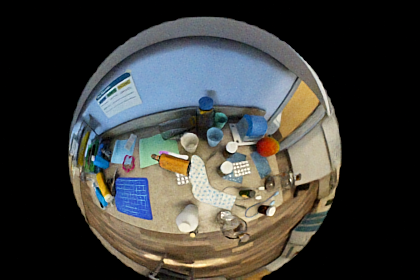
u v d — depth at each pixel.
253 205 0.365
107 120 0.316
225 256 0.770
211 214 0.352
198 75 0.283
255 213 0.350
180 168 0.357
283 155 1.502
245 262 0.613
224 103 0.452
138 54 0.096
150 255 0.609
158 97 0.347
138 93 0.282
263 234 0.919
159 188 0.380
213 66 0.244
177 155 0.428
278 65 0.155
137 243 0.691
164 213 0.338
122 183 0.359
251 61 0.196
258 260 0.558
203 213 0.352
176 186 0.390
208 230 0.320
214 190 0.384
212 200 0.369
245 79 0.299
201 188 0.385
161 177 0.399
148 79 0.238
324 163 0.385
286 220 0.962
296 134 0.997
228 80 0.313
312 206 0.885
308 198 1.065
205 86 0.342
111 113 0.292
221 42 0.127
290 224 0.885
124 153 0.424
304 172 0.934
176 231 0.307
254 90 0.355
